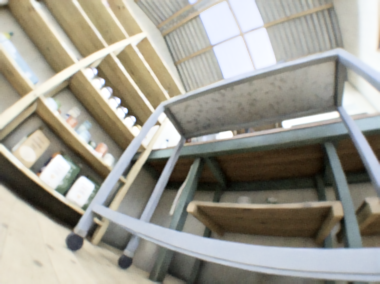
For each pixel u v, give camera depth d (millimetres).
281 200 980
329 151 571
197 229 1171
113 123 1179
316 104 618
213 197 1230
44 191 826
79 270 300
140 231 333
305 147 777
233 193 1255
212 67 2189
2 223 234
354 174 721
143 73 1474
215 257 217
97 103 1066
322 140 613
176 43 2248
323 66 492
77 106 1118
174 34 2186
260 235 888
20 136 745
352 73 1165
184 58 2265
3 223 238
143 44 1532
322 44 1329
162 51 2187
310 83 567
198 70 2310
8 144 676
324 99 583
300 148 797
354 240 305
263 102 737
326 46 1320
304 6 1229
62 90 1017
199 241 252
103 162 944
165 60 2219
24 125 772
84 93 1034
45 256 252
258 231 830
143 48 1568
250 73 653
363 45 837
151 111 1400
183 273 932
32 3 566
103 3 1020
